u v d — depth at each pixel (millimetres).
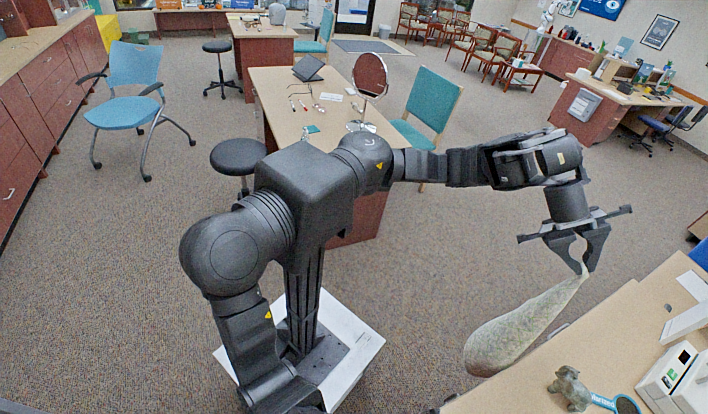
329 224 445
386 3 6046
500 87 5048
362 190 504
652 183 3293
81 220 1724
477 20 7178
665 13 4486
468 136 3315
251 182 2219
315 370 893
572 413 489
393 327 1531
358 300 1623
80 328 1262
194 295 1498
